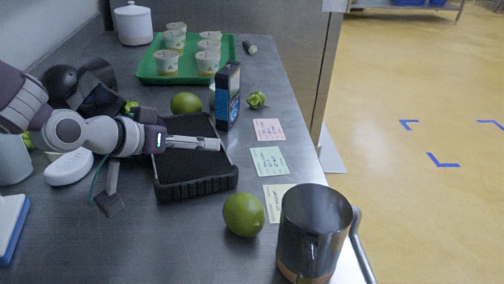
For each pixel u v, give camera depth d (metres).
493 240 1.680
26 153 0.586
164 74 0.922
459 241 1.666
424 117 2.697
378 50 4.012
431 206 1.862
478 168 2.166
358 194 1.920
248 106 0.837
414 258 1.572
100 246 0.478
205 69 0.915
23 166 0.578
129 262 0.458
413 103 2.894
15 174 0.567
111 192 0.395
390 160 2.201
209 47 0.976
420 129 2.540
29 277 0.434
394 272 1.506
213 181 0.553
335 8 1.449
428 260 1.566
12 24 0.848
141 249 0.476
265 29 1.486
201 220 0.525
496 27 5.107
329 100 2.880
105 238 0.489
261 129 0.748
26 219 0.513
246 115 0.800
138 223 0.515
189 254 0.472
